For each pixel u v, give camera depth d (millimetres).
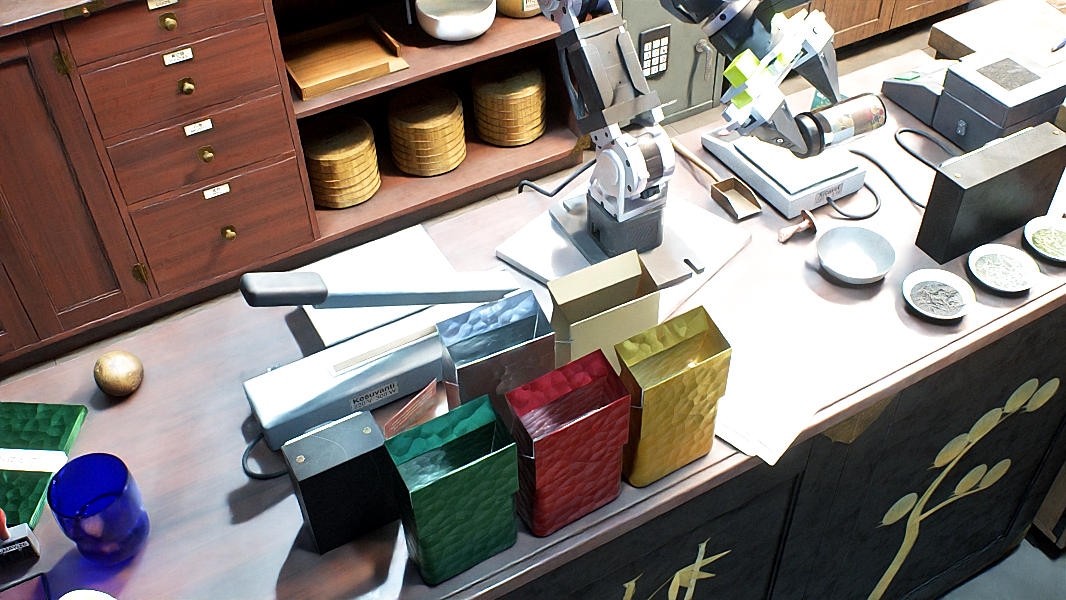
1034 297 1349
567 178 1477
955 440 1495
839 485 1360
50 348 2475
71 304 2404
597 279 1139
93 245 2340
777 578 1452
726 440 1190
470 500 1005
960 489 1636
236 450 1200
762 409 1210
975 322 1319
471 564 1077
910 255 1412
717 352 1099
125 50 2097
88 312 2432
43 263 2303
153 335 1336
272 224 2547
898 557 1685
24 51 1995
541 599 1138
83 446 1209
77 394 1267
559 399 1037
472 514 1021
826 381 1255
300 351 1310
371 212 2721
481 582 1072
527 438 999
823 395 1231
